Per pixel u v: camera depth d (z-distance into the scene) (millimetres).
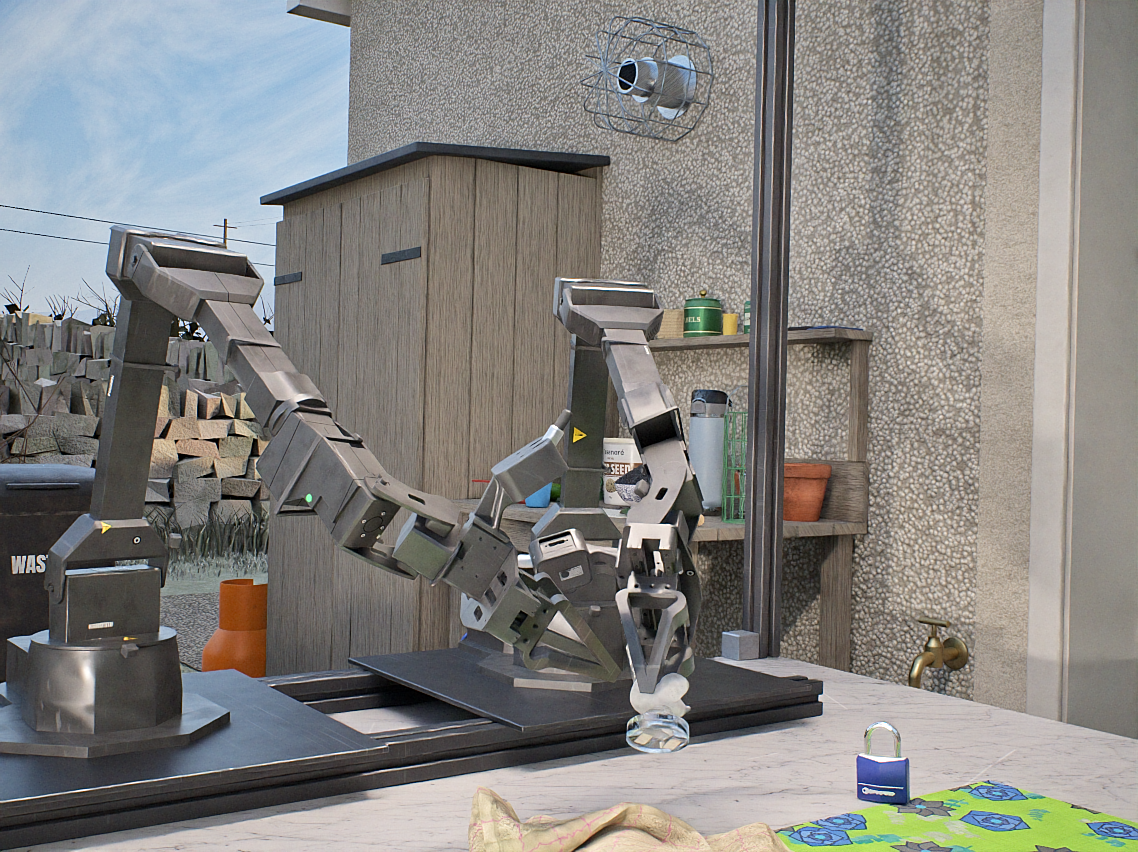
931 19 2348
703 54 2872
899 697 1529
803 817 1045
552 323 3088
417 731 1145
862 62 2484
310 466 881
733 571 2760
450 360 2918
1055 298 2108
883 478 2422
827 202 2553
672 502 1022
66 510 3307
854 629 2474
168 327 1081
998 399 2208
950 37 2312
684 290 2911
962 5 2292
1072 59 2091
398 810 1038
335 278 3245
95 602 1087
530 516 2526
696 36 2893
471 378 2955
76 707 1049
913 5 2383
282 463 900
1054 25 2119
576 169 3195
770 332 1764
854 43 2502
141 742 1033
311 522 3340
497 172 2986
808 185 2597
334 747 1057
